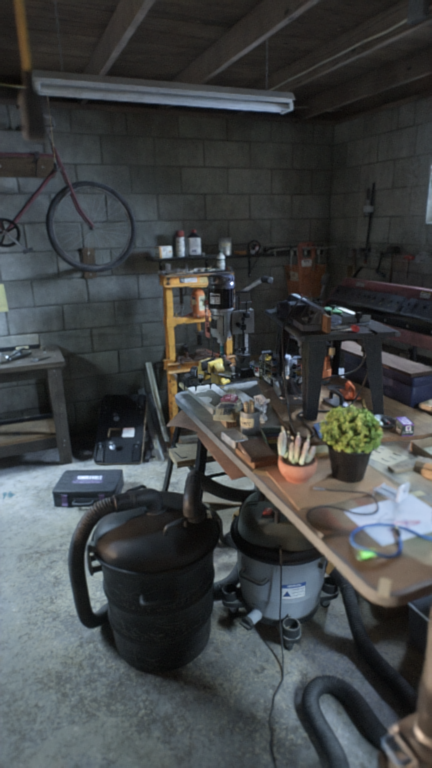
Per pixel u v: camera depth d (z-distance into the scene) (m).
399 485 1.532
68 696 1.880
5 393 3.889
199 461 2.653
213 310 2.653
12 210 3.556
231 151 4.046
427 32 2.704
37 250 3.693
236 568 2.464
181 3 2.291
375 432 1.482
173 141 3.850
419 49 2.976
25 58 0.842
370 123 3.913
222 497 2.241
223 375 2.636
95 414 4.223
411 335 3.153
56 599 2.369
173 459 2.826
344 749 1.673
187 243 4.119
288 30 2.642
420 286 3.665
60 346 3.952
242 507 2.132
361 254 4.204
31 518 3.029
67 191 3.363
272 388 2.387
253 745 1.691
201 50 2.920
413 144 3.544
